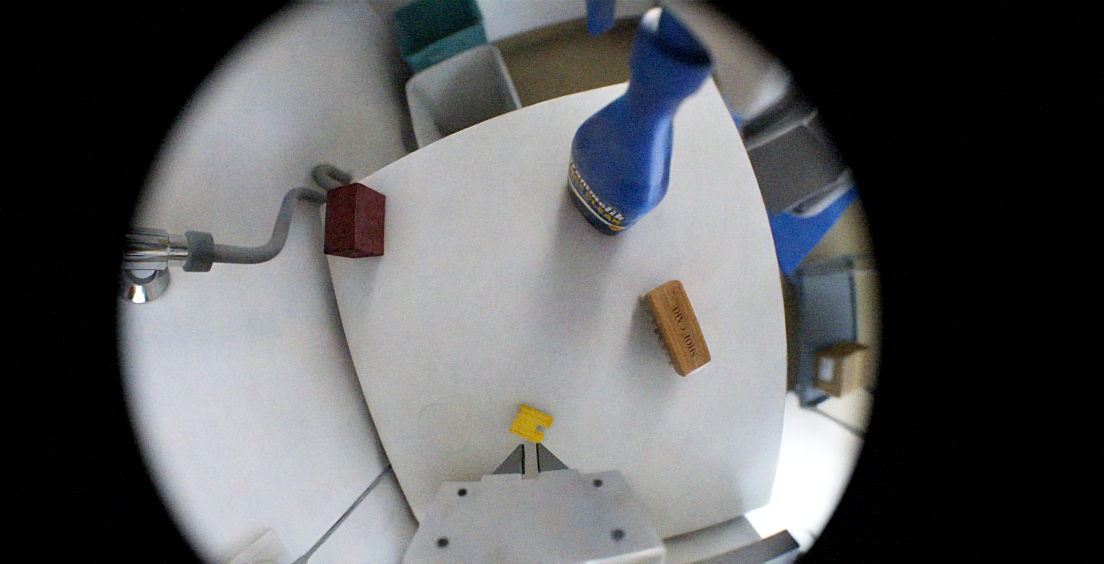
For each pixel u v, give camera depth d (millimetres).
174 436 116
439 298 271
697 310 217
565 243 237
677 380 229
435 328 277
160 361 119
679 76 56
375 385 306
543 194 235
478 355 270
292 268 284
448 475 301
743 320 206
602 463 256
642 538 80
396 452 314
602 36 837
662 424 237
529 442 271
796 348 834
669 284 191
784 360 197
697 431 229
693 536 263
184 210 147
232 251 160
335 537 231
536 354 257
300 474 225
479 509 117
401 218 270
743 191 188
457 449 292
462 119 825
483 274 258
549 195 234
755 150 238
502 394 270
